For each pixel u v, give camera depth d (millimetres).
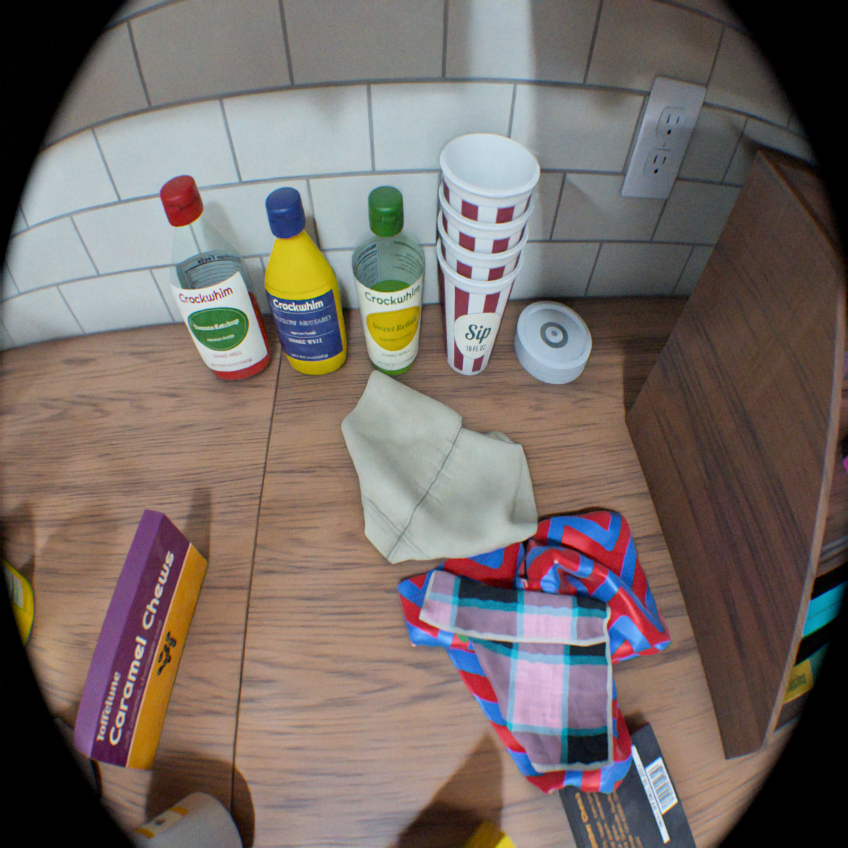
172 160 384
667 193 456
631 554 379
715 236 508
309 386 478
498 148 379
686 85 371
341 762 297
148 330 521
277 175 412
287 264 385
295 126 381
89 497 398
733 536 298
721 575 311
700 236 507
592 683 310
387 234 375
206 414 455
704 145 421
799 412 233
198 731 301
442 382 486
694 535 346
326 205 442
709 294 315
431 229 475
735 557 295
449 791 290
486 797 288
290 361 478
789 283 234
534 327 508
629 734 298
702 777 287
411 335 448
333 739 305
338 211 448
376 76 360
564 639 322
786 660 237
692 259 533
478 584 349
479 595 341
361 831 275
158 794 274
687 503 356
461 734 310
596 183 450
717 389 313
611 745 273
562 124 403
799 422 233
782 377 246
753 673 270
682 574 364
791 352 237
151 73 325
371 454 411
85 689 232
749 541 281
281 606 355
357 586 366
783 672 239
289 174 413
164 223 429
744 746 270
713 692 315
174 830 213
